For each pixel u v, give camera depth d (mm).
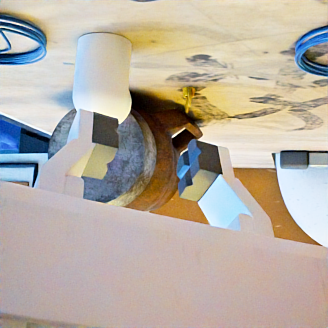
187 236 138
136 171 475
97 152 163
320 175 838
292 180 871
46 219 121
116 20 326
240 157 918
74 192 141
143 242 130
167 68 425
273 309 133
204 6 298
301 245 156
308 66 375
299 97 491
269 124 624
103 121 168
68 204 128
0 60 395
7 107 595
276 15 304
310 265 151
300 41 334
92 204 132
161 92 503
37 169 1243
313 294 143
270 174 1056
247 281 136
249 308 130
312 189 846
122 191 476
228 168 179
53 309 107
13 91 518
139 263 125
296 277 145
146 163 481
